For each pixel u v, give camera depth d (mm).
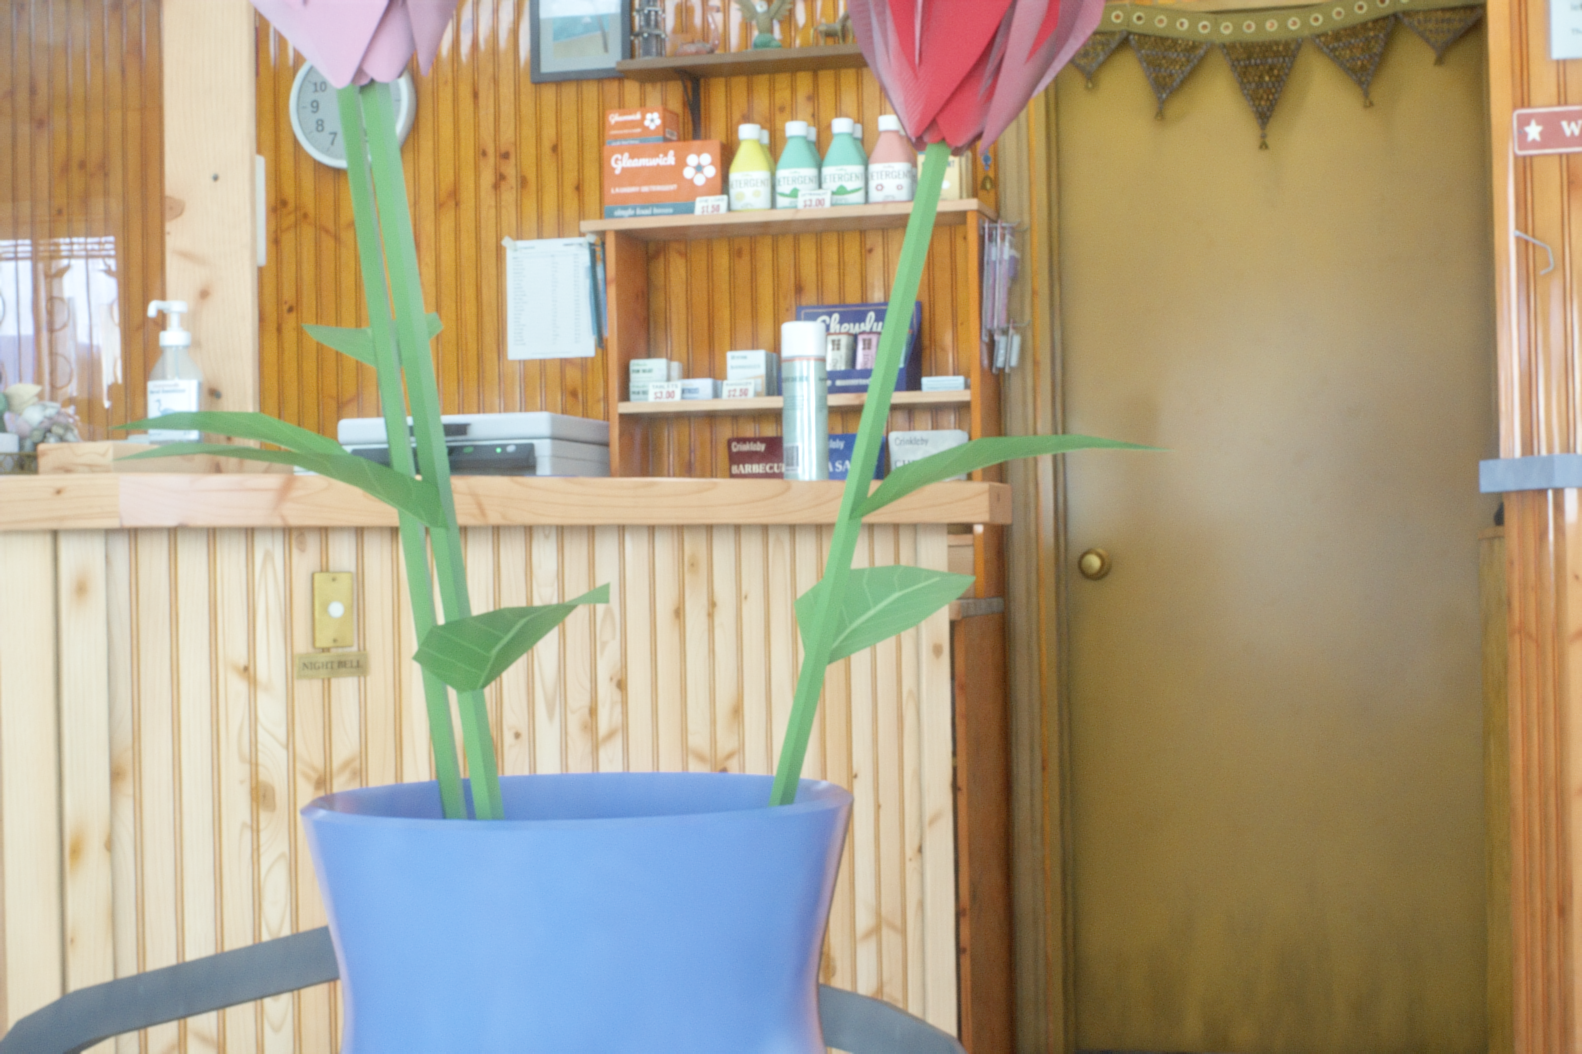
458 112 5270
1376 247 4873
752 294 5106
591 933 309
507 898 309
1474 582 4822
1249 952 4926
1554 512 3108
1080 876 5011
